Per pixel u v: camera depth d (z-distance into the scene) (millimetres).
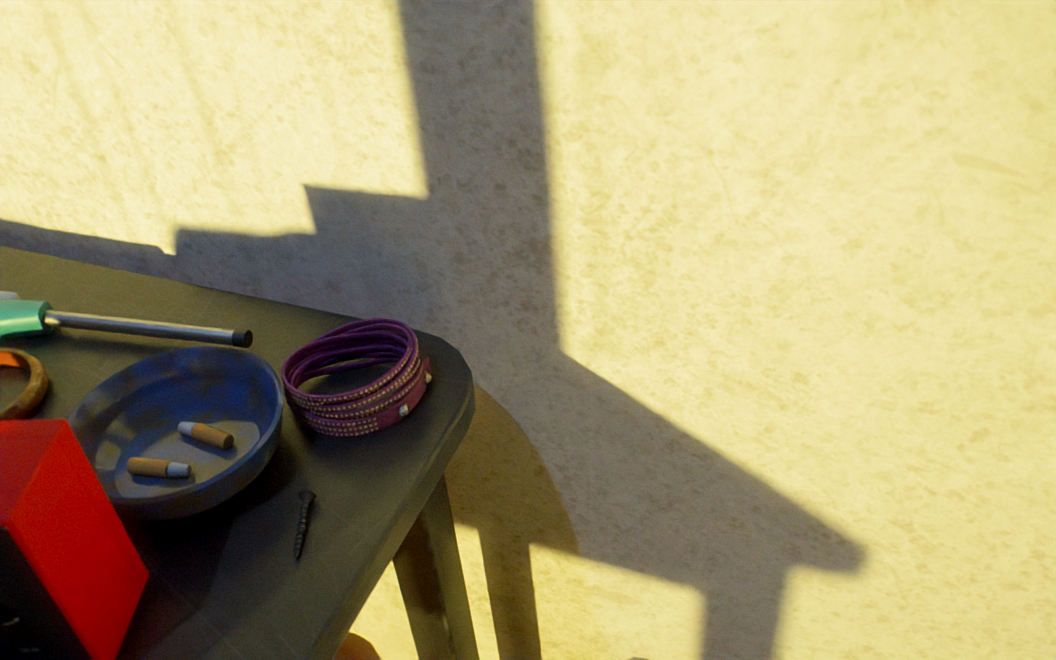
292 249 542
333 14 434
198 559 404
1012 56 341
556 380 530
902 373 443
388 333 478
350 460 442
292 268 552
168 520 408
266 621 378
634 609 640
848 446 482
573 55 403
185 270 590
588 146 429
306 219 523
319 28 442
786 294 439
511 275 494
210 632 376
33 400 479
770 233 422
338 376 488
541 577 657
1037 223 375
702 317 465
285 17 445
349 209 507
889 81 362
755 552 559
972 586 512
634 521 582
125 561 376
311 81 463
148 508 397
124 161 548
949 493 477
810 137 388
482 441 588
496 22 407
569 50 403
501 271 495
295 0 437
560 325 503
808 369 461
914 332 427
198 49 476
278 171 508
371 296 543
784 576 563
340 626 382
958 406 443
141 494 429
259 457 417
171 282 562
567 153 435
